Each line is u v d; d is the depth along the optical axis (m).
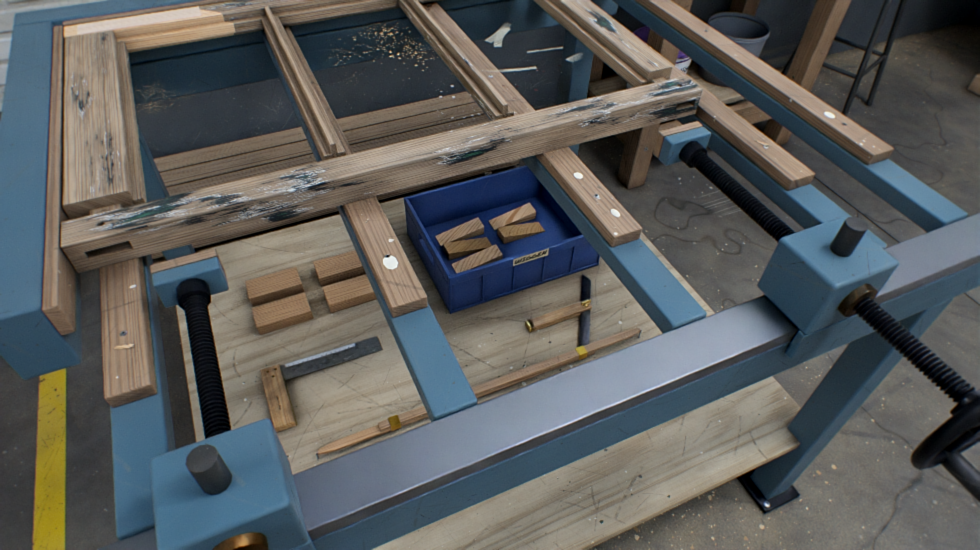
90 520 1.327
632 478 1.165
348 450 1.191
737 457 1.199
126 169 0.802
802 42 2.084
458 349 1.361
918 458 0.597
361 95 1.994
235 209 0.763
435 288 1.482
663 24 1.273
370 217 0.812
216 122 1.854
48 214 0.734
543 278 1.493
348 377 1.305
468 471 0.617
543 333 1.396
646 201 2.097
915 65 2.792
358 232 0.792
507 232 1.579
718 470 1.180
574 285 1.499
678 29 1.241
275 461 0.514
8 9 1.462
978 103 2.579
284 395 1.252
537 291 1.483
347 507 0.575
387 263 0.754
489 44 2.063
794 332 0.734
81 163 0.806
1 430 1.466
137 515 0.560
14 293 0.644
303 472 0.598
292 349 1.351
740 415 1.263
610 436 0.713
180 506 0.486
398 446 0.618
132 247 0.742
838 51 2.855
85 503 1.352
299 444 1.198
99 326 1.683
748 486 1.399
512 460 0.643
